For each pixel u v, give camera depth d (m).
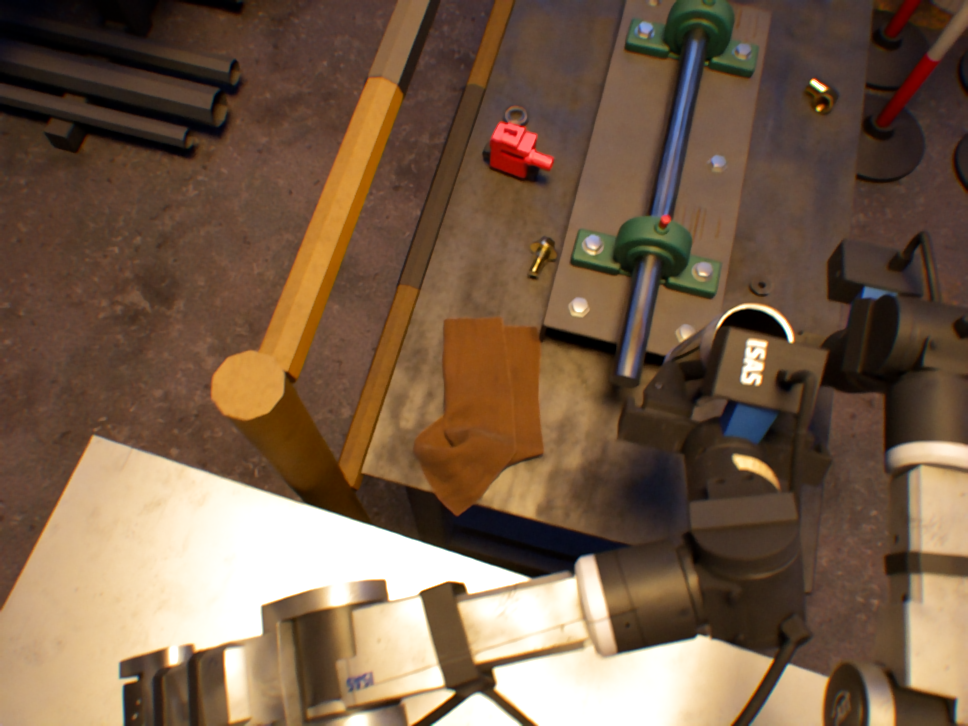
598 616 0.431
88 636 0.807
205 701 0.505
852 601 1.604
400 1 0.820
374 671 0.452
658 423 0.561
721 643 0.822
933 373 0.514
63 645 0.803
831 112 1.030
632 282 0.819
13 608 0.815
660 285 0.874
